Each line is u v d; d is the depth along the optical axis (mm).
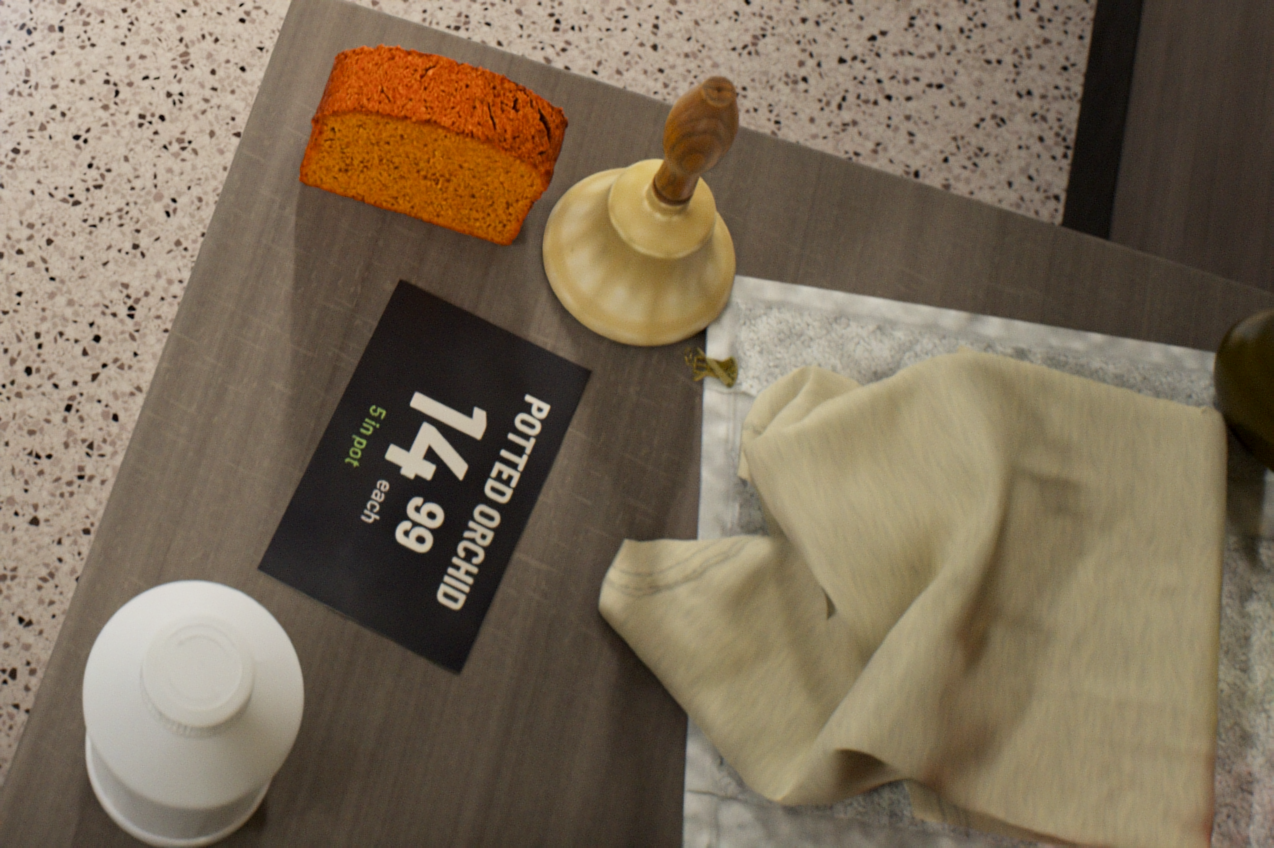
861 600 789
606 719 793
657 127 909
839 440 816
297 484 830
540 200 891
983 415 823
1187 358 865
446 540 821
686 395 853
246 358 854
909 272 882
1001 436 821
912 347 863
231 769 639
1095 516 826
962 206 897
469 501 829
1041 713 787
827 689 793
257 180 890
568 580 817
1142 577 816
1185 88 1543
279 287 868
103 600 807
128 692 643
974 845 774
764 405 838
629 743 789
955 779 763
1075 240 892
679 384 855
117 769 644
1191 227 1446
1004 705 784
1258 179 1360
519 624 808
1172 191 1503
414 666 799
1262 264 1312
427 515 826
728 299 869
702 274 849
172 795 639
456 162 825
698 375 852
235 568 814
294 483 830
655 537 826
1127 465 832
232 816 716
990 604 796
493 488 832
